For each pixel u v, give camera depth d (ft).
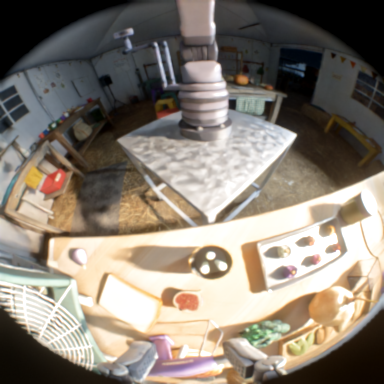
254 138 1.414
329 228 0.683
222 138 1.430
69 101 4.790
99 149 6.044
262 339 0.269
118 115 9.080
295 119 6.316
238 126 1.592
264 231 0.834
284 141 1.361
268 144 1.337
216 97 0.979
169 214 3.559
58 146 4.794
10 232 1.634
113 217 3.634
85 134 5.511
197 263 0.761
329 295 0.330
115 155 5.425
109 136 6.758
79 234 3.369
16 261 0.925
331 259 0.584
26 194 2.821
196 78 0.831
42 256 2.780
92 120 7.836
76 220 3.680
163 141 1.524
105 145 6.171
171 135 1.585
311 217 0.825
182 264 0.772
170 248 0.840
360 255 0.488
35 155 2.285
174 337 0.432
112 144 6.082
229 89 2.843
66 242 0.891
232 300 0.594
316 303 0.354
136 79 8.621
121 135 6.518
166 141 1.516
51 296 0.724
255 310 0.520
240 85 3.304
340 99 3.592
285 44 3.285
